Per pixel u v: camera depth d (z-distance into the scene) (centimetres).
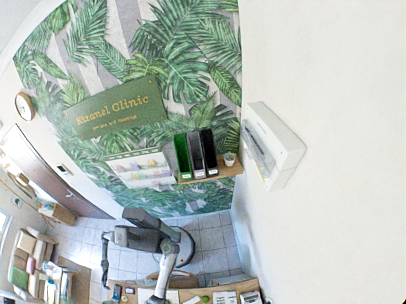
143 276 123.2
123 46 47.7
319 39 15.4
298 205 34.1
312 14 13.3
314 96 23.1
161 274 63.1
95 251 144.8
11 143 60.3
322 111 21.8
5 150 62.3
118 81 58.9
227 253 142.4
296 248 32.3
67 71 46.9
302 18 16.4
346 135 16.2
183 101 72.2
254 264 81.1
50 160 88.1
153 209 164.1
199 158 102.4
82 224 181.5
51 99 53.7
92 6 29.2
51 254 116.7
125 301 57.3
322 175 24.0
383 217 6.5
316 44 16.8
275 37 28.9
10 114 44.4
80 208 163.2
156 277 82.3
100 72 53.4
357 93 11.8
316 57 18.4
